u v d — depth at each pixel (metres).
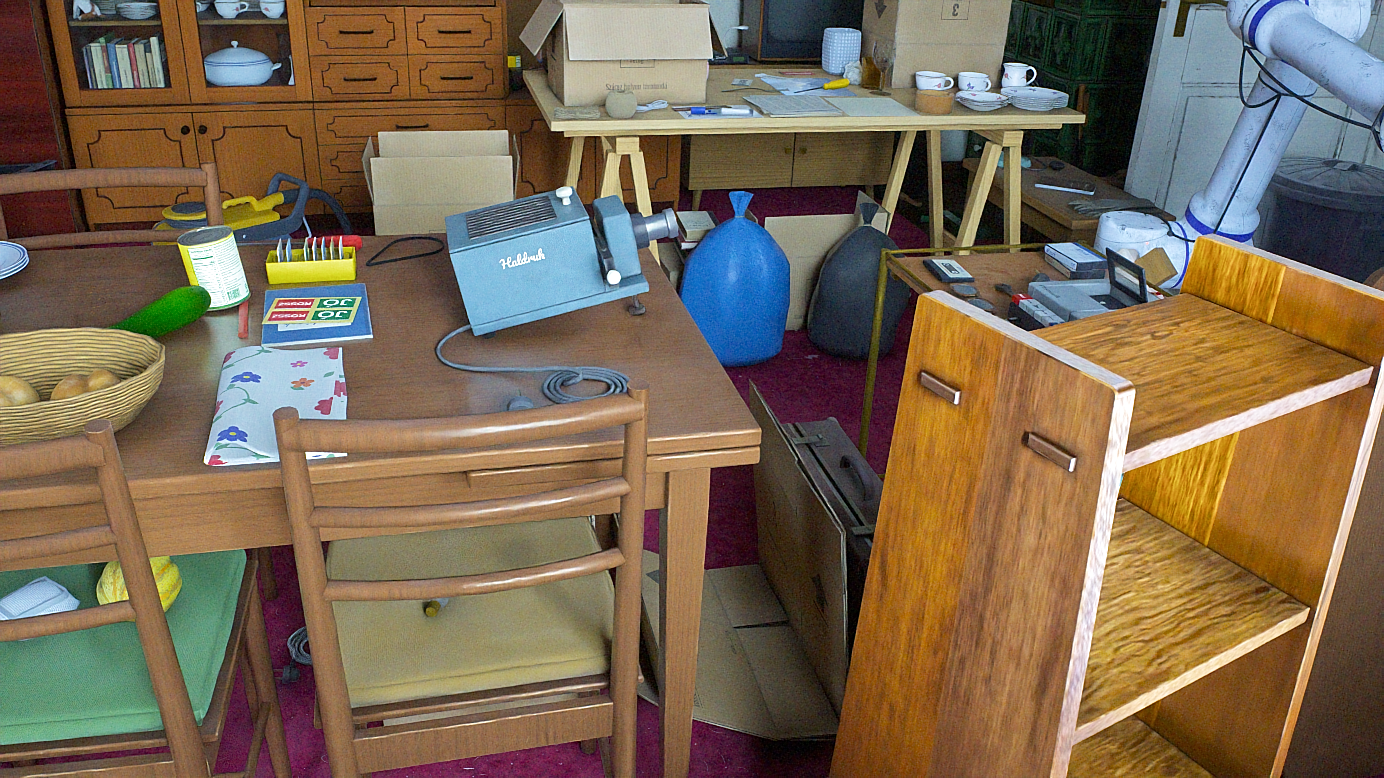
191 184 1.831
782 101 3.011
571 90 2.882
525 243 1.466
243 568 1.524
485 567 1.523
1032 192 3.478
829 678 1.931
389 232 2.897
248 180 4.087
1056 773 0.997
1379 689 1.808
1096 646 1.117
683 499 1.394
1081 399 0.878
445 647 1.368
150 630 1.129
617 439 1.283
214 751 1.311
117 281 1.669
